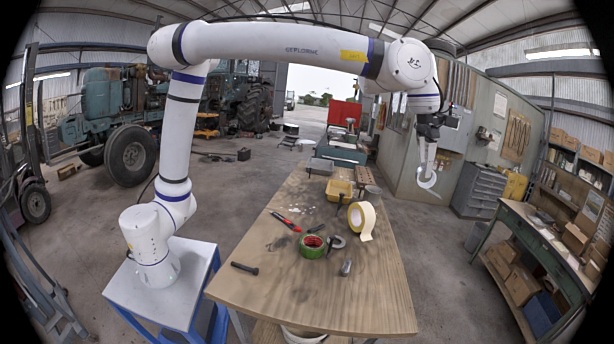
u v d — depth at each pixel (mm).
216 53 327
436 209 2815
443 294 1214
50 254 534
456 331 821
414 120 2648
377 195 968
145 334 468
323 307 424
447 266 1553
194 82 477
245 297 422
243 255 569
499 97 2103
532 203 1154
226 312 907
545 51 671
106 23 2894
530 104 1877
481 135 2288
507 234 1997
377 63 300
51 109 1923
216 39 301
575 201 476
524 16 1380
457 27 4100
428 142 454
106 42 3161
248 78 5805
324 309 418
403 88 315
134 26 4258
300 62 338
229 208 2265
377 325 366
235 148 4821
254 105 5757
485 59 3870
